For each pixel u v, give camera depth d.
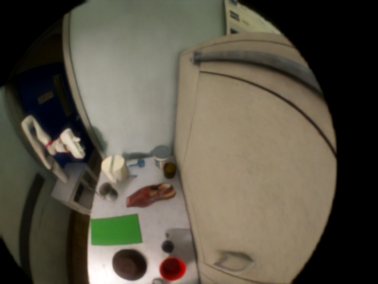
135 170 0.676
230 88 0.129
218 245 0.191
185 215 0.479
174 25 0.178
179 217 0.474
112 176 0.567
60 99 0.801
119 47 0.247
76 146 0.449
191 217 0.431
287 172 0.056
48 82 0.473
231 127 0.157
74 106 1.151
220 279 0.130
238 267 0.096
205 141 0.270
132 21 0.142
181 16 0.128
